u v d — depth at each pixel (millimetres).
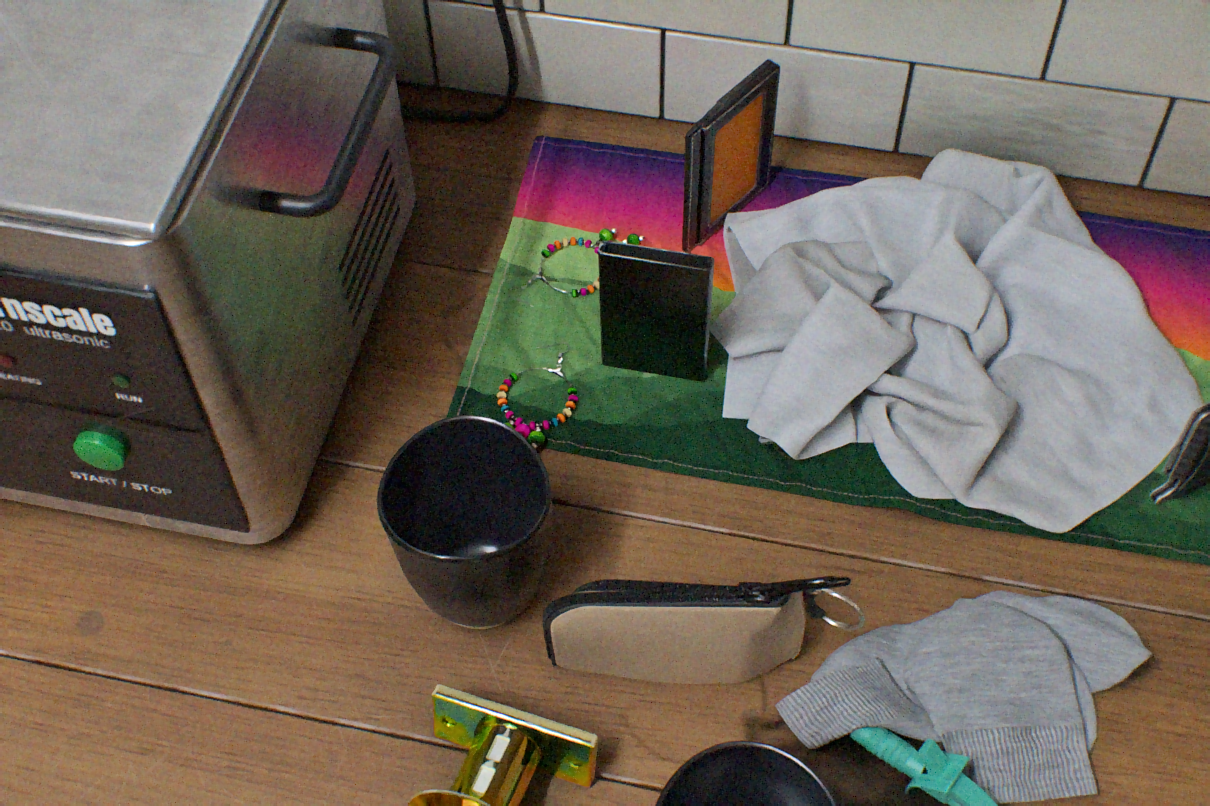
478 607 780
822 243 942
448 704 771
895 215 947
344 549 860
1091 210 981
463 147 1024
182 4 702
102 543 866
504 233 983
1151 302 939
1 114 667
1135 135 951
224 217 687
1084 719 792
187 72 678
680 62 984
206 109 665
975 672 789
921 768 763
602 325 889
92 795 785
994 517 859
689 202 927
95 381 730
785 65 967
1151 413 886
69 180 645
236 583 850
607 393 911
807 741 774
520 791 749
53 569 857
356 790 783
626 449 890
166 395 726
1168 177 972
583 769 769
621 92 1016
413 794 781
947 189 945
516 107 1043
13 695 817
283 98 730
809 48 956
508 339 934
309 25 747
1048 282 935
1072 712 790
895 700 787
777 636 780
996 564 845
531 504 810
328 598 843
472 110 1042
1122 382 902
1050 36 905
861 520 862
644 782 782
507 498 824
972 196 931
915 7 909
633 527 863
